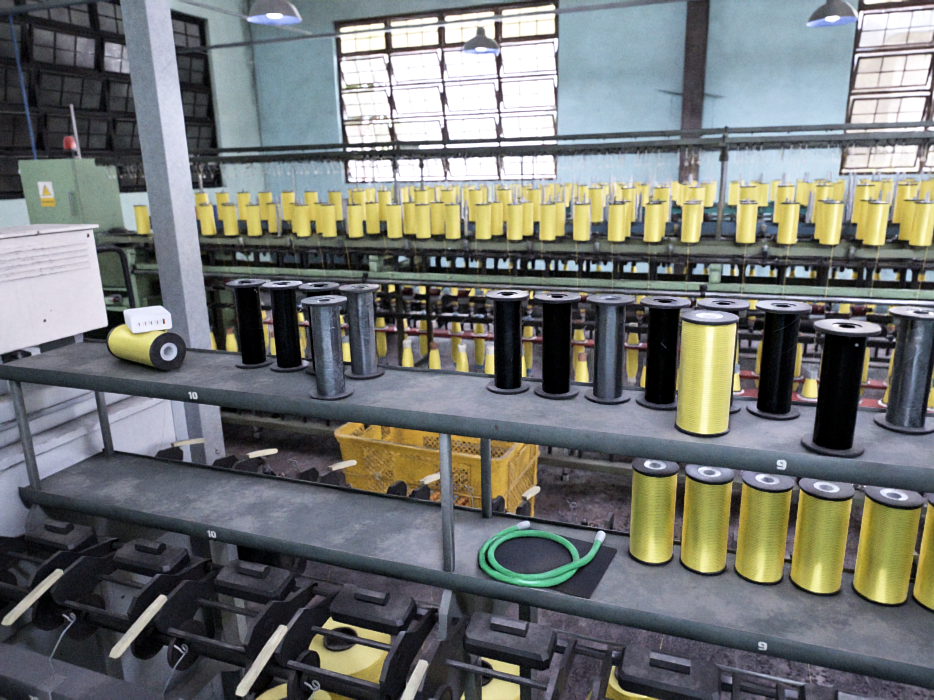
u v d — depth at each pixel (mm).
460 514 1428
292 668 1168
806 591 1141
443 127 9586
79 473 1670
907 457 946
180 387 1329
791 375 1090
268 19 5710
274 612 1224
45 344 1870
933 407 3036
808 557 1130
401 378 1356
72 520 1677
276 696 2214
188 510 1473
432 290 3832
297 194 10596
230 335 4372
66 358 1566
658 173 8659
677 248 3188
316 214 4036
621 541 1311
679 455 1010
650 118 8531
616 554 1268
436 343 3868
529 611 1778
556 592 1160
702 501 1167
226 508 1478
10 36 11231
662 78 8369
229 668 2275
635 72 8459
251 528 1393
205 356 1554
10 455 1573
